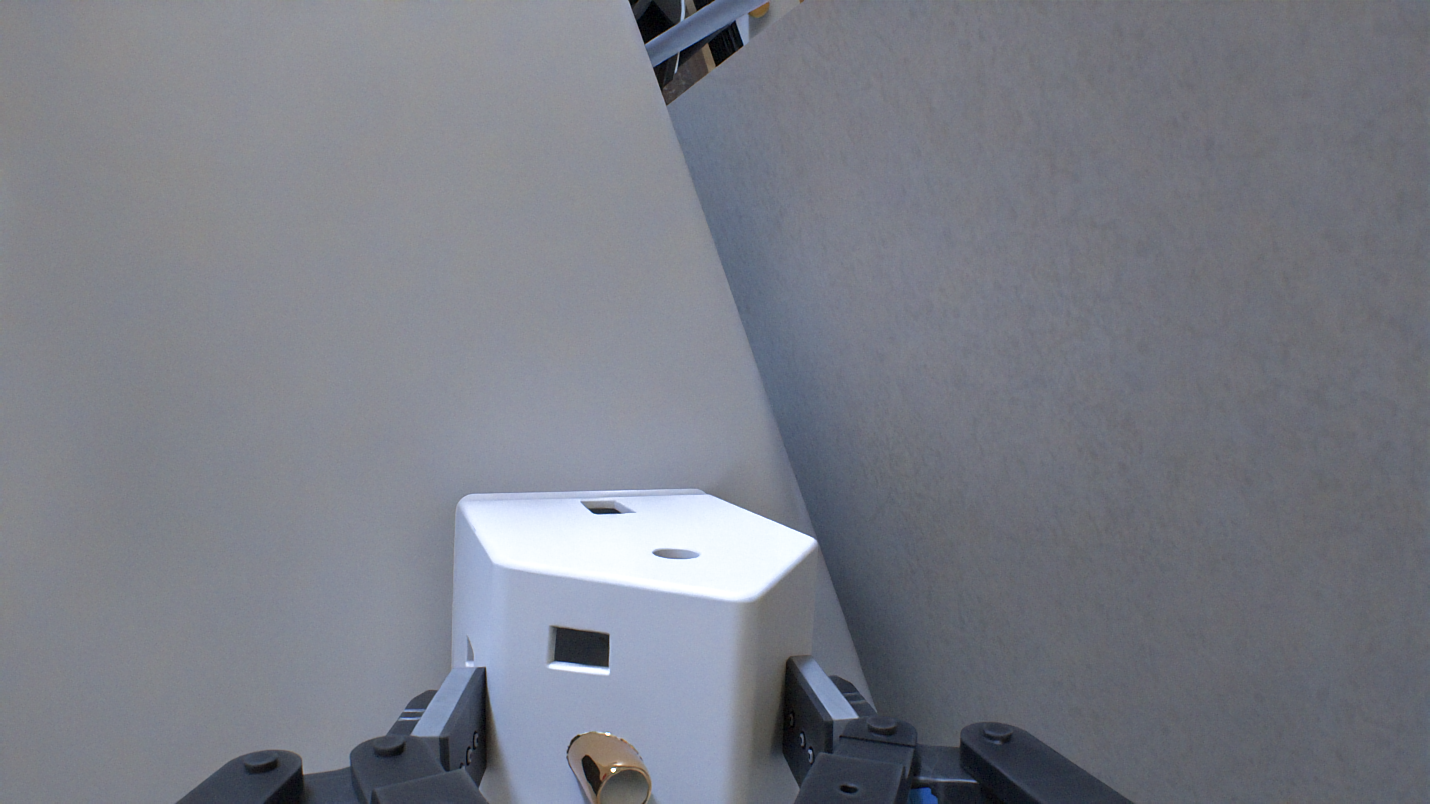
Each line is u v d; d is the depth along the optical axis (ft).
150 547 0.548
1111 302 0.486
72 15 0.492
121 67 0.515
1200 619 0.519
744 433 0.792
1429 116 0.280
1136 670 0.599
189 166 0.545
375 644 0.633
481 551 0.520
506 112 0.658
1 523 0.493
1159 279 0.447
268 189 0.574
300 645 0.604
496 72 0.652
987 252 0.563
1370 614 0.397
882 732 0.378
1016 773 0.332
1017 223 0.527
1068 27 0.427
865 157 0.636
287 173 0.580
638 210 0.722
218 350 0.565
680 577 0.452
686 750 0.435
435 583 0.654
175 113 0.537
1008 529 0.676
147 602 0.548
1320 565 0.419
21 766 0.497
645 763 0.443
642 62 0.716
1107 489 0.554
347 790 0.340
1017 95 0.481
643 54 0.718
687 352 0.755
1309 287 0.367
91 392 0.523
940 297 0.629
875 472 0.835
